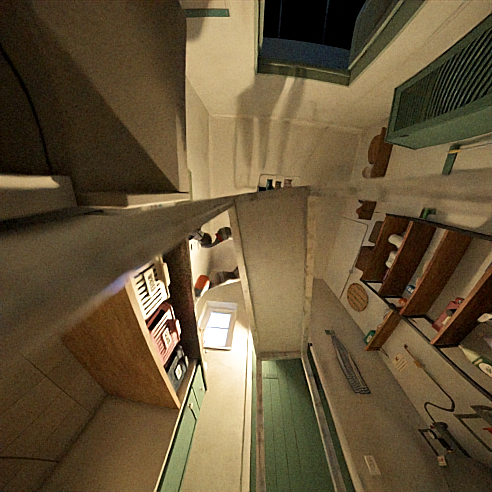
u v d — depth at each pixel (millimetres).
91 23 202
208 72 1277
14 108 206
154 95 338
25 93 197
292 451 879
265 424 1037
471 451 765
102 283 64
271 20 1822
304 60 1832
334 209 2721
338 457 835
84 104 232
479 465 659
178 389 826
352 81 1177
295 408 1146
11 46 176
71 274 55
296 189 531
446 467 691
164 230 128
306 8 1728
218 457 835
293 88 1444
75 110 224
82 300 54
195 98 1621
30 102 202
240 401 1184
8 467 390
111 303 401
